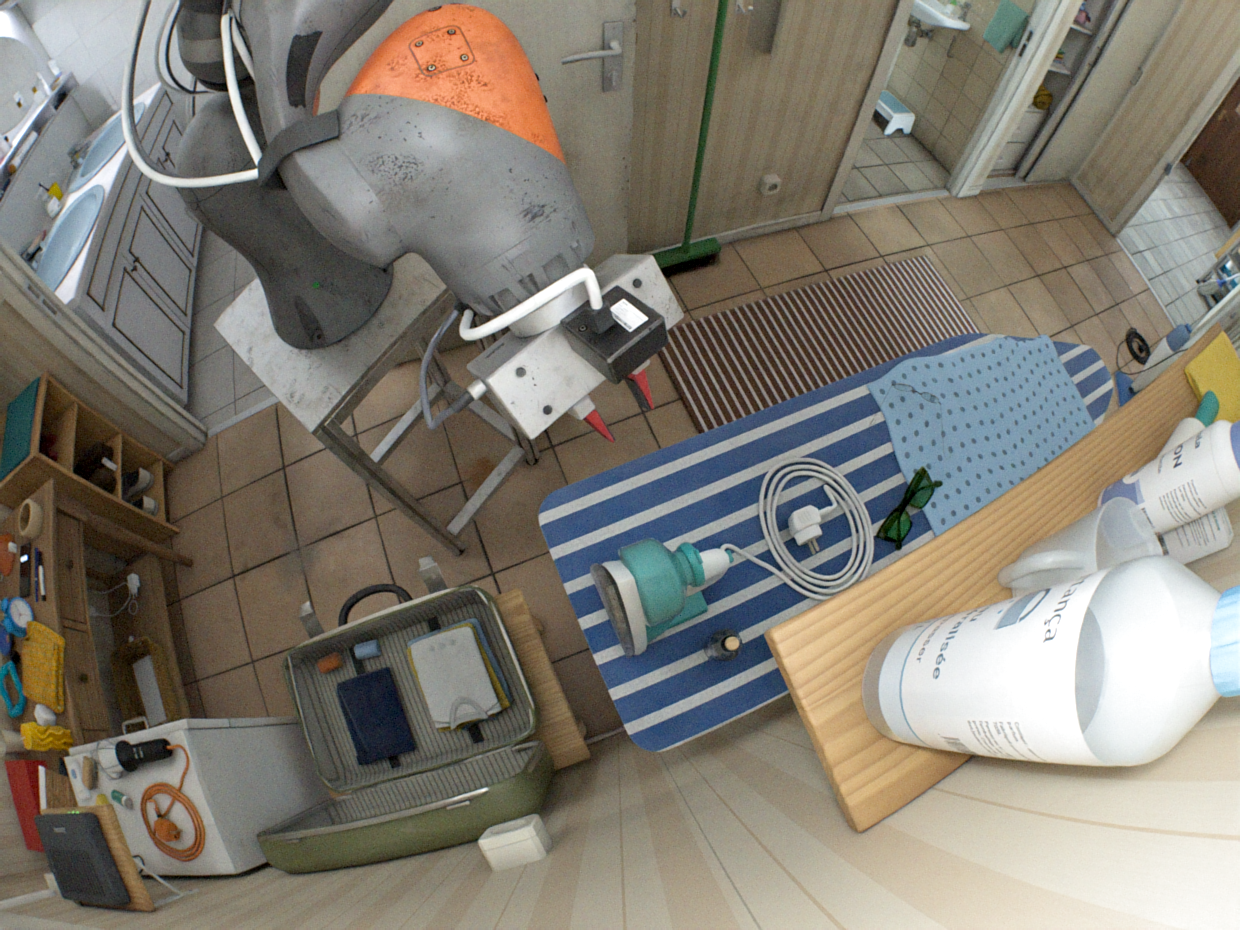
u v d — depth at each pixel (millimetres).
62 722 647
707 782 572
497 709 1004
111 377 1148
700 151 1467
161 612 1299
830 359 1890
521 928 303
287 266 663
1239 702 115
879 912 179
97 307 1084
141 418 1383
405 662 1078
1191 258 2511
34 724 538
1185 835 84
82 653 812
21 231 950
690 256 1908
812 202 2010
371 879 520
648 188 1645
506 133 265
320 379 786
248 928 321
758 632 721
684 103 1361
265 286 705
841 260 2067
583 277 271
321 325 774
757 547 761
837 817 319
